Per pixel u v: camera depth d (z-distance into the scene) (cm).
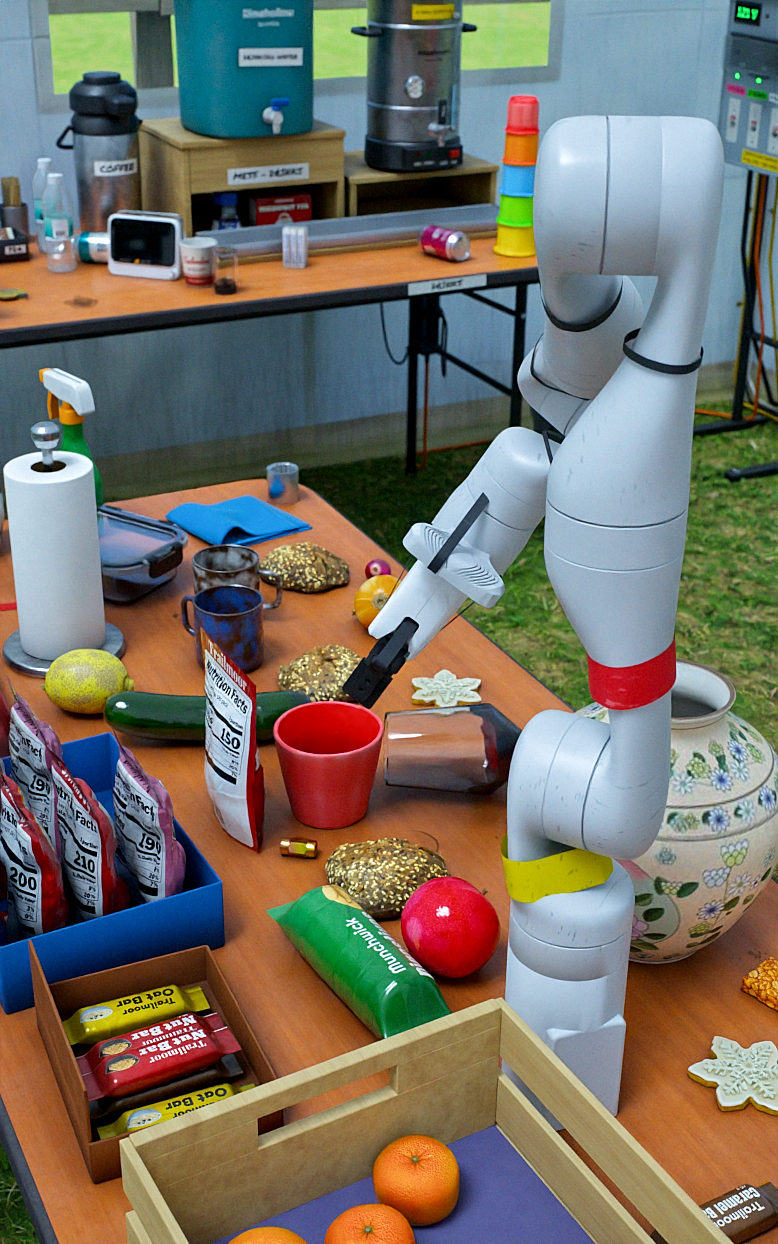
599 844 112.0
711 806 130.7
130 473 428.5
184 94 366.3
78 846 138.4
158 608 204.3
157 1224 101.7
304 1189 115.4
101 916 139.4
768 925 147.6
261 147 366.4
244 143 363.8
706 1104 127.0
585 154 91.5
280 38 354.6
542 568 393.1
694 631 363.9
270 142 366.6
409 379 432.7
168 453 431.1
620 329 109.1
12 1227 208.7
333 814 159.2
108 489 427.3
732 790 131.8
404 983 129.8
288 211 380.9
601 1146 109.7
